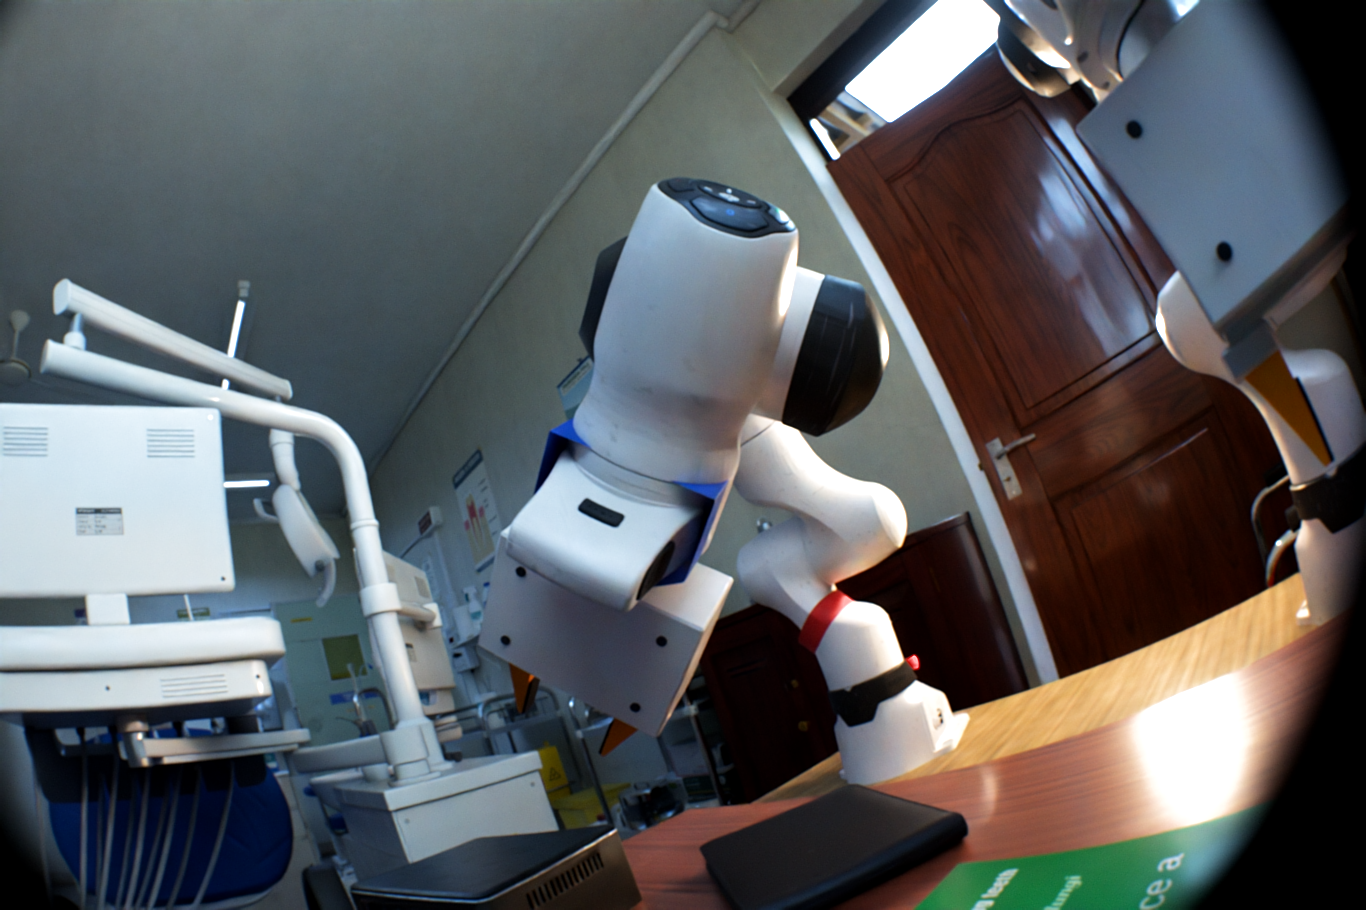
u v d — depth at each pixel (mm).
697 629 336
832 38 2053
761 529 2092
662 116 2542
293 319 3151
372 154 2420
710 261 285
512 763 906
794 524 902
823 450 2017
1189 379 1257
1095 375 1443
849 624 823
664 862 365
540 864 266
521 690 424
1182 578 1219
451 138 2502
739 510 2278
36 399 2724
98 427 686
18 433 599
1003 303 1614
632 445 315
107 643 593
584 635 364
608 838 307
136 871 629
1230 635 492
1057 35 187
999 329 1618
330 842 4245
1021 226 1586
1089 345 1451
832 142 3295
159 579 688
